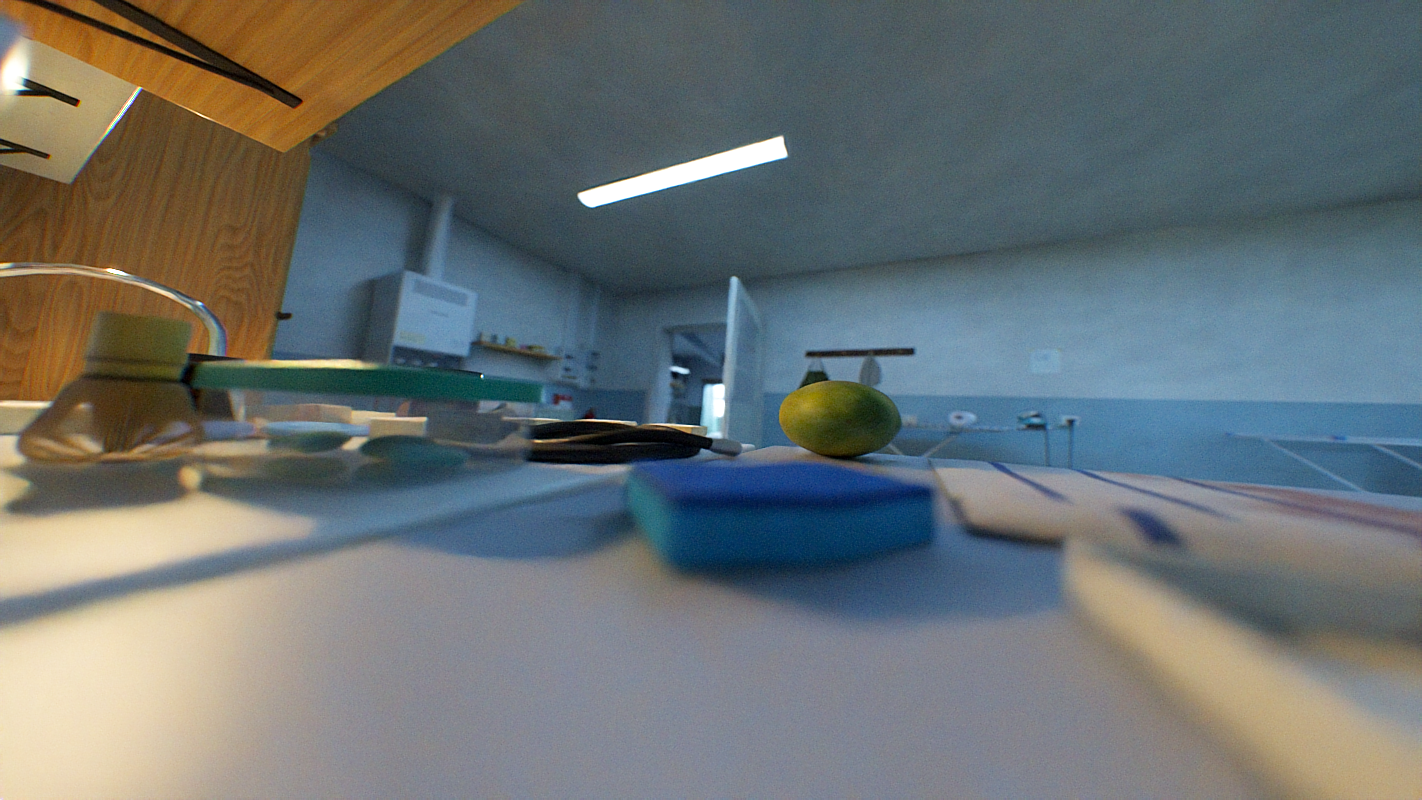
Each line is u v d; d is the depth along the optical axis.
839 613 0.082
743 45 1.290
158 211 0.858
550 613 0.076
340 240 2.007
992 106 1.491
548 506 0.158
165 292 0.653
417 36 0.334
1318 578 0.079
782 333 3.297
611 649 0.066
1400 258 1.930
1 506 0.126
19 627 0.075
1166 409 2.222
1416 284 1.898
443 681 0.057
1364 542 0.110
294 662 0.059
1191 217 2.189
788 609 0.082
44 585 0.080
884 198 2.140
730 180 2.039
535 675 0.059
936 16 1.170
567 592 0.085
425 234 2.381
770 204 2.253
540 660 0.062
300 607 0.075
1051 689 0.061
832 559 0.106
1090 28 1.185
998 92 1.427
